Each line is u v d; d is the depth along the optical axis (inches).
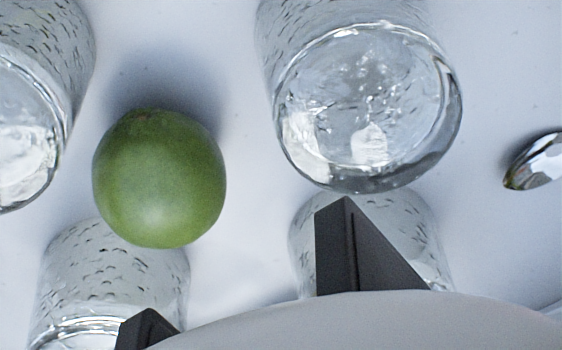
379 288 3.64
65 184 17.91
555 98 17.53
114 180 15.47
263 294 19.70
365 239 3.81
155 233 15.82
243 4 16.13
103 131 17.33
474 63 17.02
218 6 16.12
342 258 3.57
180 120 15.96
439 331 2.57
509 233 19.21
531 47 16.92
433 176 18.32
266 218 18.63
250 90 17.05
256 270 19.33
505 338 2.57
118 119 17.21
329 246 3.69
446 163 18.18
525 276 19.87
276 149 17.77
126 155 15.41
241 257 19.12
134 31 16.28
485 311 2.69
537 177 18.28
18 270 18.96
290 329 2.67
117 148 15.50
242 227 18.71
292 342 2.61
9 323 19.71
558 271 19.85
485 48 16.87
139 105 17.08
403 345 2.52
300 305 2.82
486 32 16.70
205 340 2.80
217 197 16.12
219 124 17.39
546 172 18.29
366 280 3.56
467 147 18.00
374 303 2.73
